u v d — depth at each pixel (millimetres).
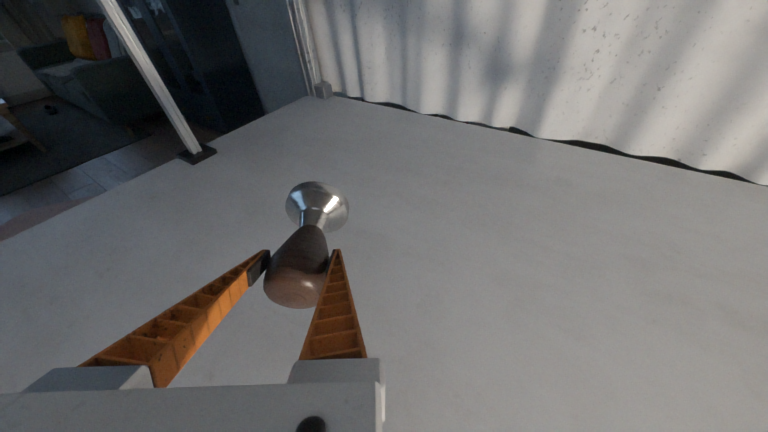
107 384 77
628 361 275
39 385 77
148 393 65
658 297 321
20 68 3239
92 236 449
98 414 60
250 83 2338
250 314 334
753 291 320
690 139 483
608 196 450
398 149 594
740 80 411
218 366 293
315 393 65
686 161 499
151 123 2772
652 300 319
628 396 254
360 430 57
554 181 486
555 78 518
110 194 531
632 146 524
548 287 338
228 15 2030
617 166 507
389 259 382
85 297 364
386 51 698
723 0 372
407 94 720
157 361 89
